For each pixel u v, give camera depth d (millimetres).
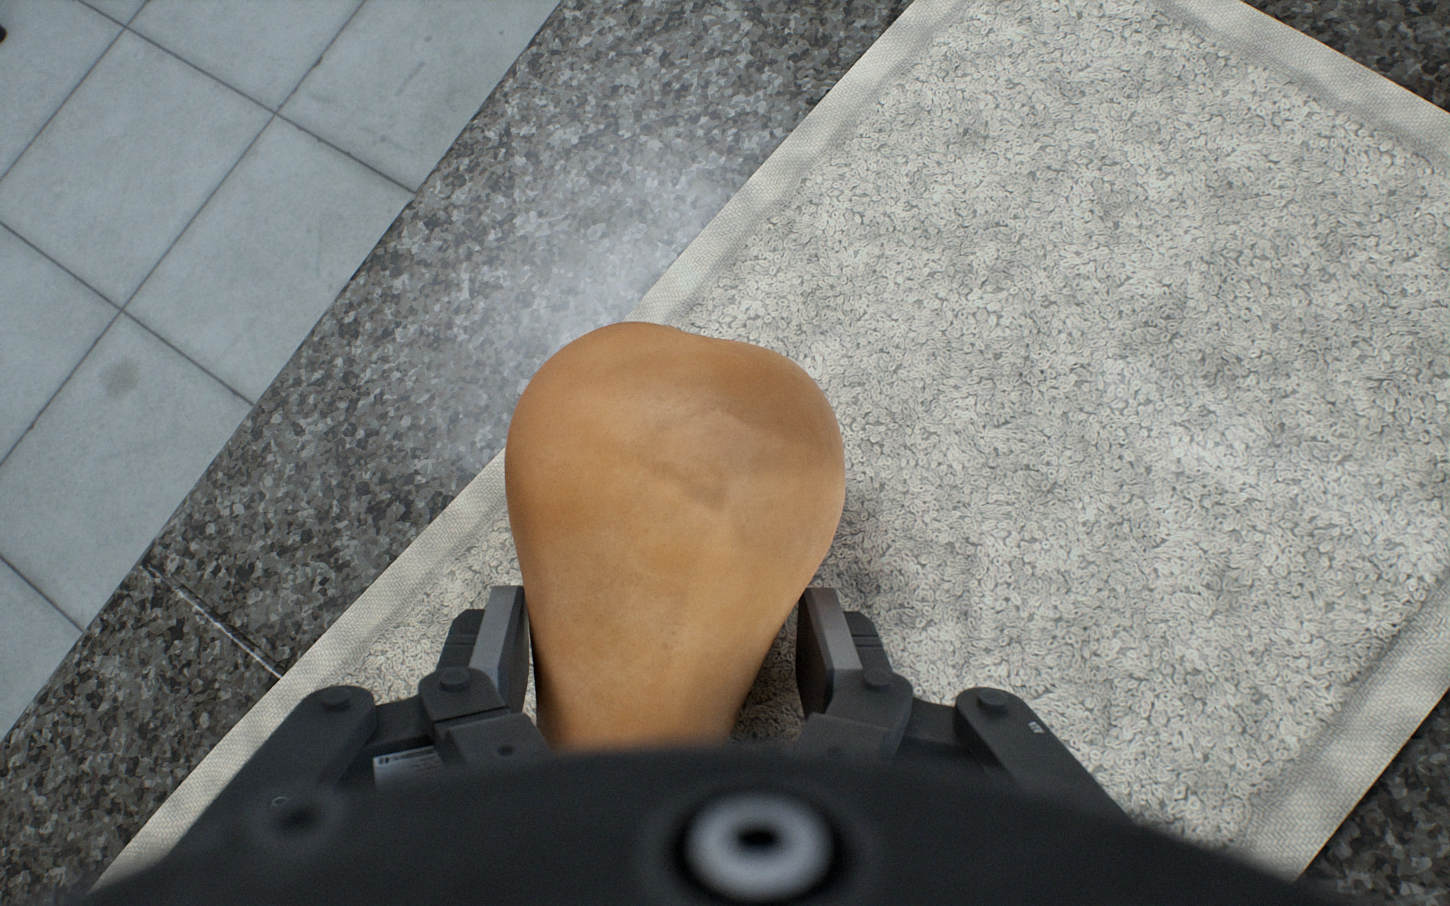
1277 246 258
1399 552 233
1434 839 220
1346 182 258
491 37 1478
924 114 289
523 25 1472
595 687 216
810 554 222
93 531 1384
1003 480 256
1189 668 235
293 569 294
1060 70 284
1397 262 250
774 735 250
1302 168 262
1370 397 243
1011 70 287
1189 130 271
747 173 299
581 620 214
